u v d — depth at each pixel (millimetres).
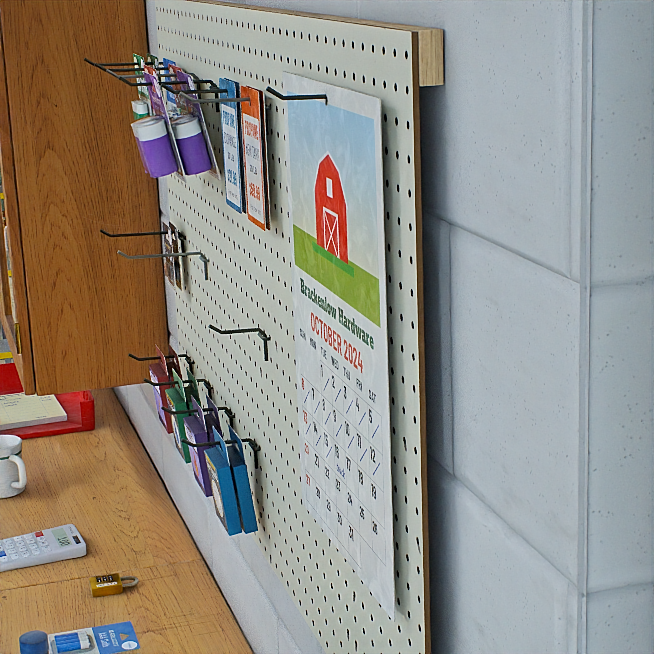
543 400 935
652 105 843
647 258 867
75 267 2275
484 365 1028
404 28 1049
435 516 1167
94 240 2273
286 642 1755
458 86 1013
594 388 878
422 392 1090
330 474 1316
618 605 923
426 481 1110
